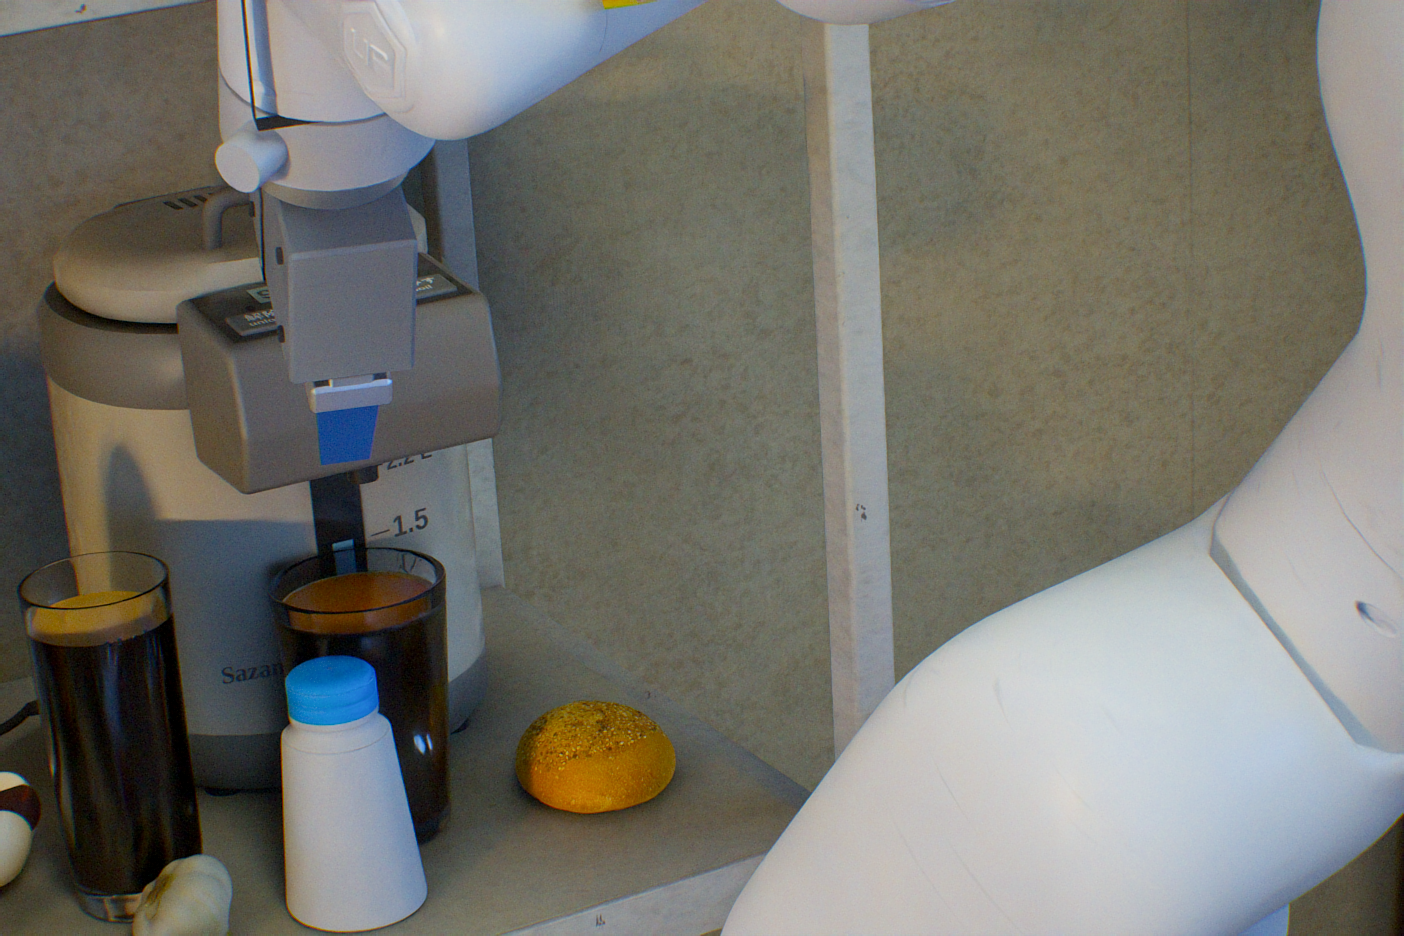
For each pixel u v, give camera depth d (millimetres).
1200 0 1755
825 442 1150
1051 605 602
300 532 1205
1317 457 590
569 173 1550
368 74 771
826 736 1753
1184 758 571
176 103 1417
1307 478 592
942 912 602
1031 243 1734
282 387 1119
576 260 1567
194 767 1239
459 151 1461
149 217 1262
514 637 1417
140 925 1087
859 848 623
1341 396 584
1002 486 1774
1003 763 580
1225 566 621
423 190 1476
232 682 1220
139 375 1175
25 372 1412
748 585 1690
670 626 1668
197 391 1154
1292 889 608
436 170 1458
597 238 1571
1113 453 1816
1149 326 1804
